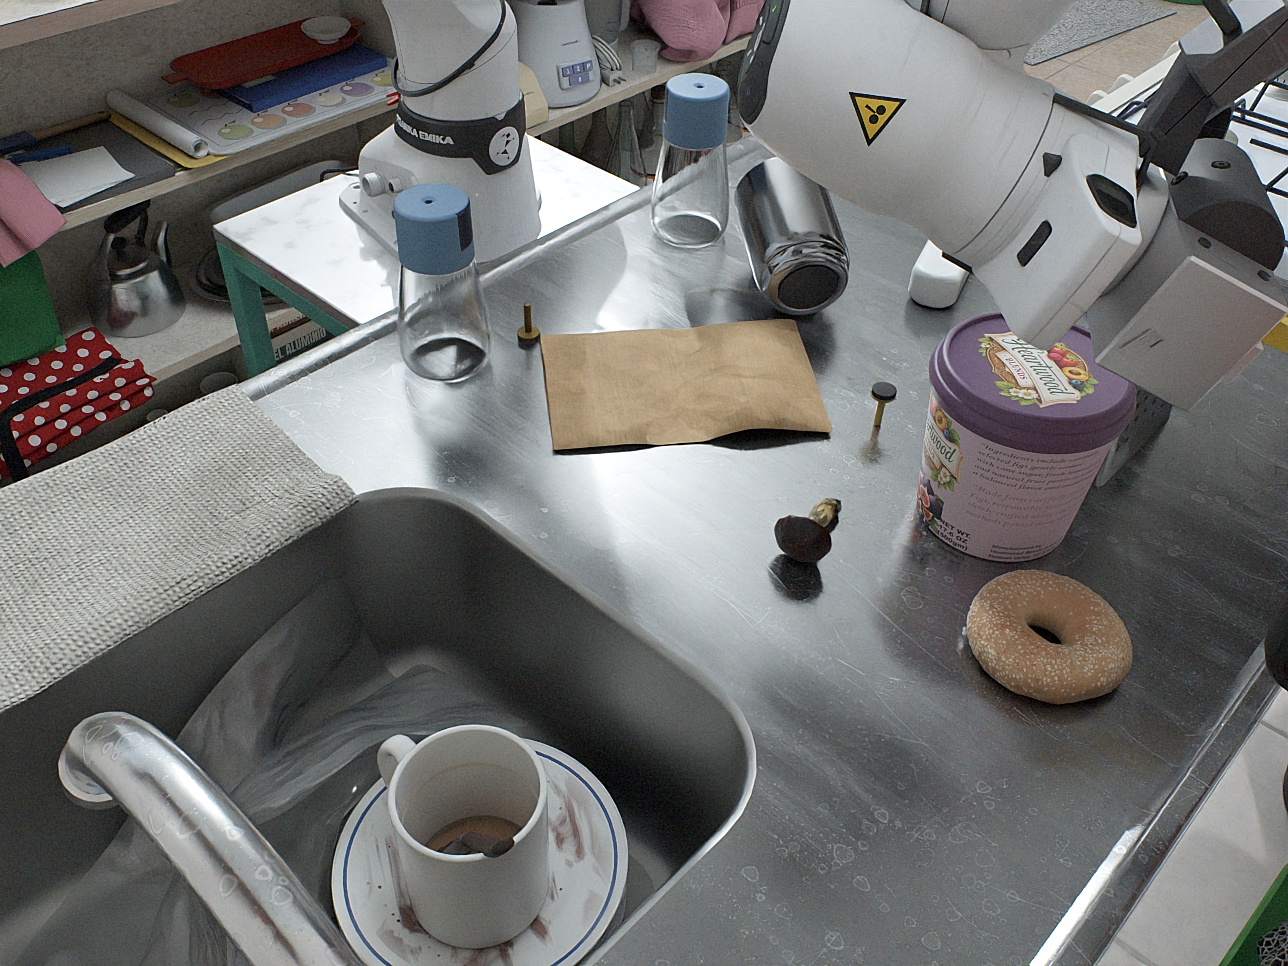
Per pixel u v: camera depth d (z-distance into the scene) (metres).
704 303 0.899
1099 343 0.534
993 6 0.519
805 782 0.581
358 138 1.987
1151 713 0.619
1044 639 0.628
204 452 0.747
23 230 1.389
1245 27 0.482
